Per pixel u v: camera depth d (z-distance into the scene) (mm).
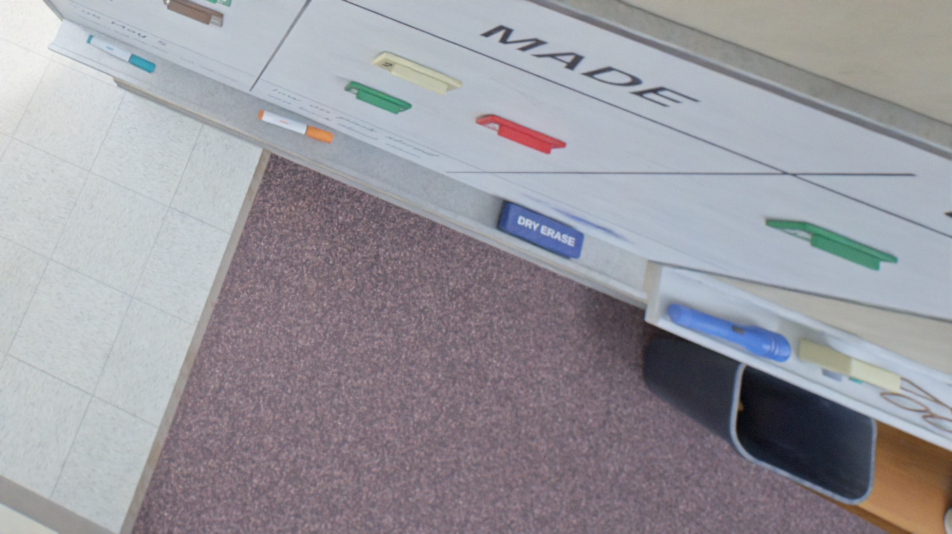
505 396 1838
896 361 931
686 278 988
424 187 1005
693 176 497
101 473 1767
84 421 1806
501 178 839
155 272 1930
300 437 1800
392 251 1957
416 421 1816
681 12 303
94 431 1798
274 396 1831
